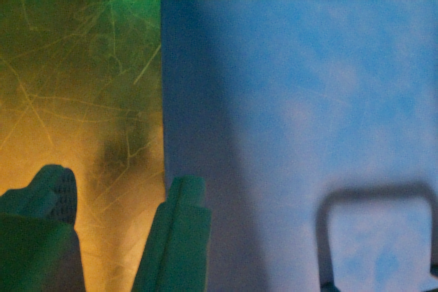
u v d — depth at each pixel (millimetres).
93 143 229
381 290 244
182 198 131
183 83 226
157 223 118
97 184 230
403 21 238
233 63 228
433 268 244
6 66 221
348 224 239
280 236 235
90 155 229
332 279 239
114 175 230
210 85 227
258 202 232
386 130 239
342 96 235
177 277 95
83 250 230
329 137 235
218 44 227
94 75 227
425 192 244
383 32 237
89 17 225
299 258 236
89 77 227
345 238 239
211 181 229
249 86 229
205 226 117
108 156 230
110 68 228
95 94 228
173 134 226
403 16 238
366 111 237
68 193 150
